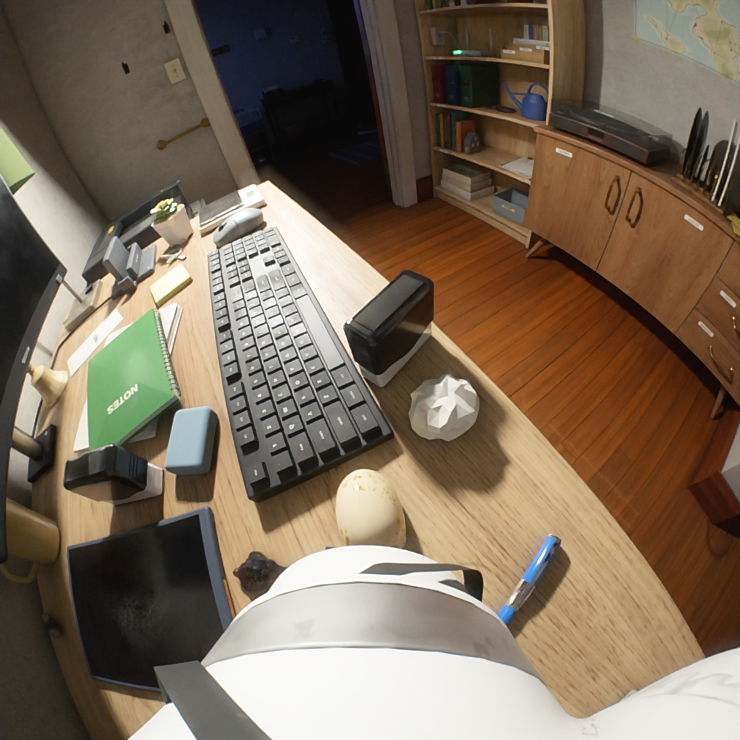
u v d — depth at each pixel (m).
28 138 0.419
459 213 1.777
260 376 0.290
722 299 0.556
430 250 1.587
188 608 0.181
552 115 0.804
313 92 2.751
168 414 0.312
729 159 0.393
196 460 0.249
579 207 0.952
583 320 1.159
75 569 0.199
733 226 0.417
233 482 0.254
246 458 0.245
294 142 3.381
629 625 0.122
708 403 0.798
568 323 1.165
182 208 0.543
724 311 0.562
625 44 0.472
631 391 0.933
